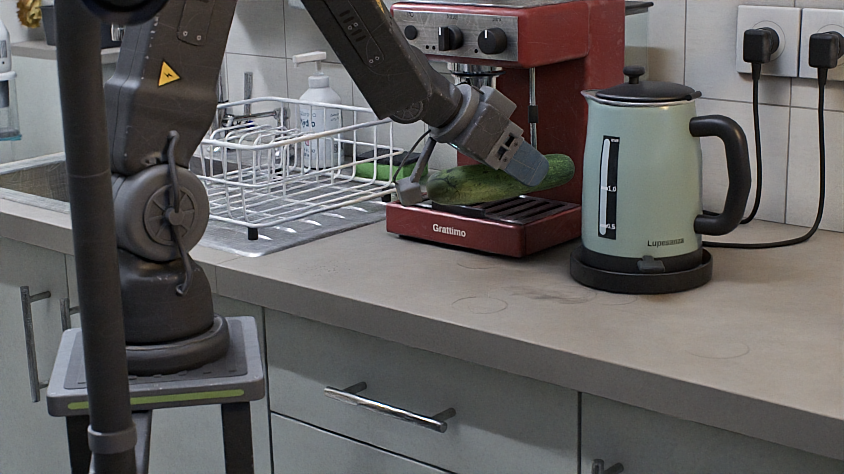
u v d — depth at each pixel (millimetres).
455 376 1425
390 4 1987
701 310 1394
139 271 1211
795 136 1687
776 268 1533
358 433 1543
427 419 1407
